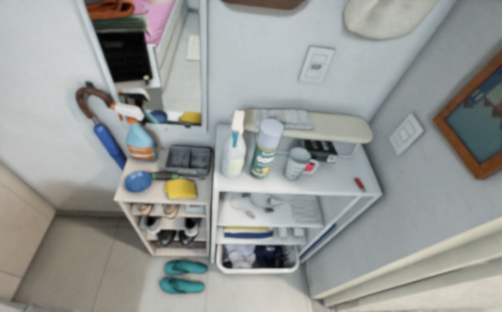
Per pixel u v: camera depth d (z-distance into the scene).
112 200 1.410
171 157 1.009
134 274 1.390
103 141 0.932
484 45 0.543
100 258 1.417
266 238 1.244
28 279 1.308
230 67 0.749
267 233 1.235
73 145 1.013
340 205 0.946
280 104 0.874
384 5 0.564
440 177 0.634
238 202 1.089
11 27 0.633
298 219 1.077
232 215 1.047
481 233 0.572
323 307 1.415
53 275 1.334
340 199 0.949
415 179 0.715
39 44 0.670
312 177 0.832
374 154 0.914
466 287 0.767
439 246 0.649
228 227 1.231
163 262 1.451
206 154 1.041
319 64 0.749
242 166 0.761
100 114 0.882
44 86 0.779
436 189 0.644
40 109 0.854
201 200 0.910
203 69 0.738
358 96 0.853
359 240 0.979
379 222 0.865
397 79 0.799
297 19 0.639
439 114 0.623
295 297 1.429
